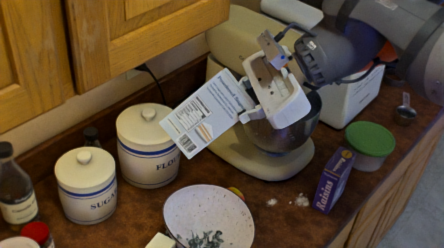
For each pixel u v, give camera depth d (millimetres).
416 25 757
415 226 2477
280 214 1251
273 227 1219
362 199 1318
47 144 1209
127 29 785
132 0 753
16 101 677
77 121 1277
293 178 1347
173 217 1122
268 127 1228
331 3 851
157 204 1235
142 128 1183
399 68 777
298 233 1214
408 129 1549
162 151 1191
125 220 1191
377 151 1344
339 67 880
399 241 2399
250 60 990
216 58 1293
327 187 1213
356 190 1338
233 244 1117
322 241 1204
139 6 770
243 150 1354
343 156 1220
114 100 1347
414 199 2609
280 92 886
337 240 1369
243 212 1112
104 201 1138
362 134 1388
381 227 2013
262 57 980
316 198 1253
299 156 1359
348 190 1335
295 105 854
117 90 1337
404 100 1594
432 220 2517
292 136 1242
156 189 1270
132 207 1221
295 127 1224
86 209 1128
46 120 1194
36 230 1061
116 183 1170
